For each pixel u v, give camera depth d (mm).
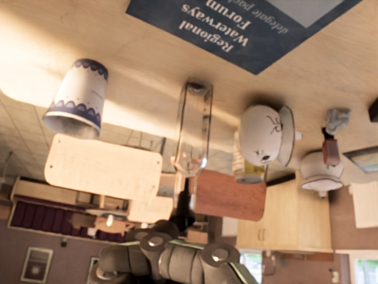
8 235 5167
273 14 292
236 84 431
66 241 5555
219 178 1255
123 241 5885
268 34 321
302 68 375
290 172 3135
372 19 281
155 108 532
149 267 153
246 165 511
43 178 5105
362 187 2612
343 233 2772
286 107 451
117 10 313
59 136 986
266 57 360
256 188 1323
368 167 708
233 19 306
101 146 1044
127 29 341
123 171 1051
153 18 317
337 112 456
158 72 422
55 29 350
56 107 355
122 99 512
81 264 5507
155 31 341
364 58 339
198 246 155
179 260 147
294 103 462
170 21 319
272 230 3156
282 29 311
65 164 980
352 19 285
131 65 412
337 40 318
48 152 3415
